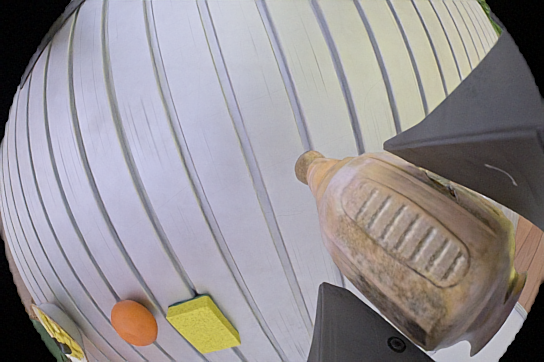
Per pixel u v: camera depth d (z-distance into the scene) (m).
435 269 0.052
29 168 0.167
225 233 0.245
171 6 0.171
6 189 0.145
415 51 0.234
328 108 0.233
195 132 0.215
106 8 0.152
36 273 0.196
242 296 0.271
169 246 0.249
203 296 0.254
